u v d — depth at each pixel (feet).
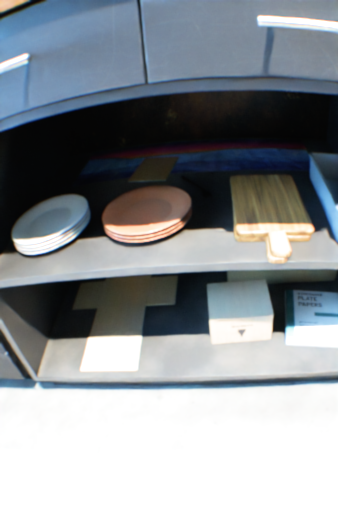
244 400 3.136
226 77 1.310
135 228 2.254
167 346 3.119
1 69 0.976
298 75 1.241
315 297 3.303
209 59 1.192
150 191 2.548
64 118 3.146
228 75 1.249
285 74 1.241
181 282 3.620
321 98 3.110
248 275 3.471
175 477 2.707
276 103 3.180
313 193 2.668
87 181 2.979
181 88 1.340
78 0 0.912
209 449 2.856
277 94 3.104
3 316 2.417
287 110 3.235
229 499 2.587
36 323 2.964
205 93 3.096
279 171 2.917
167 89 1.340
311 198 2.616
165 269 2.166
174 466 2.766
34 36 0.995
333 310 3.196
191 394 3.187
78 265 2.191
